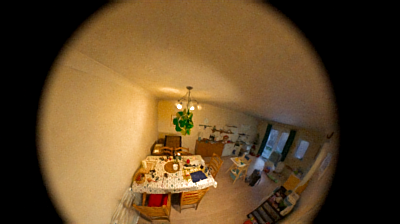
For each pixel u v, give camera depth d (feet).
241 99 3.700
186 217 3.191
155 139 8.352
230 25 0.368
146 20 0.332
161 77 2.337
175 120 3.964
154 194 3.386
